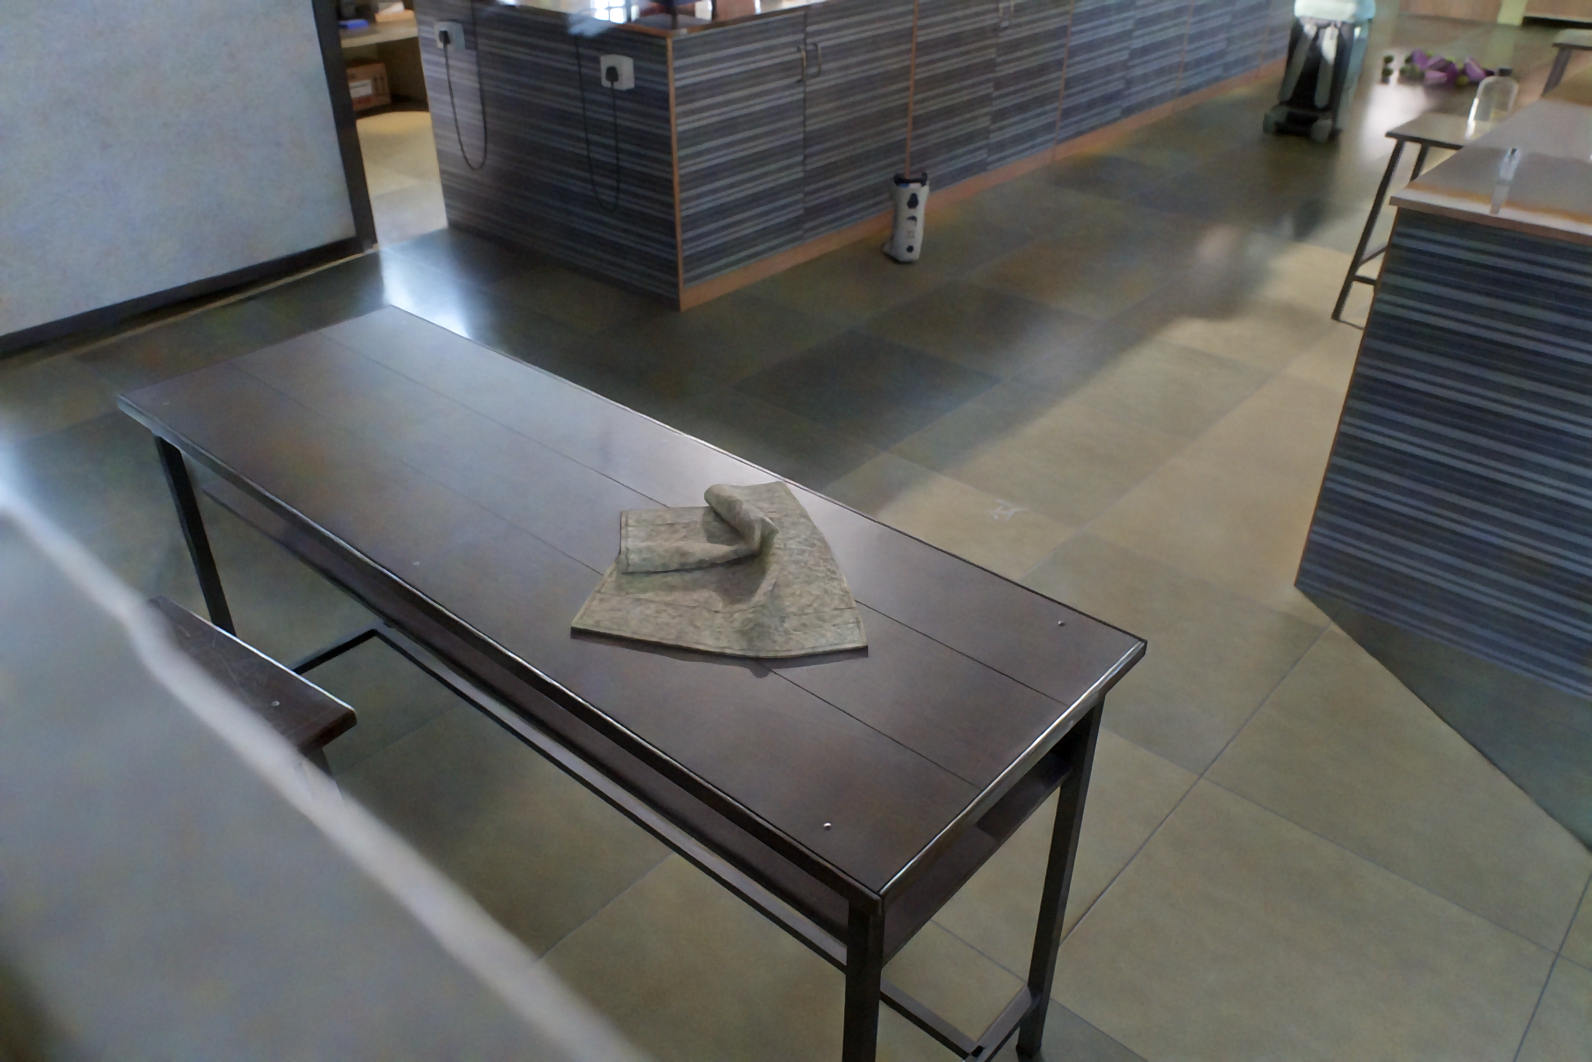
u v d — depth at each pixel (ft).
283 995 0.347
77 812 0.406
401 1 20.120
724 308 13.576
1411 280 7.653
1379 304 7.842
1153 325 13.213
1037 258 14.957
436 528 5.135
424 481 5.466
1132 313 13.495
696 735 4.059
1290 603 8.890
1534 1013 5.997
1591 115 9.128
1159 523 9.809
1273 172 18.077
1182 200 16.925
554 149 13.783
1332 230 15.878
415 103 21.443
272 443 5.761
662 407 11.517
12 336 12.420
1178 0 19.654
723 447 10.858
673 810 4.586
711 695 4.231
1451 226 7.376
